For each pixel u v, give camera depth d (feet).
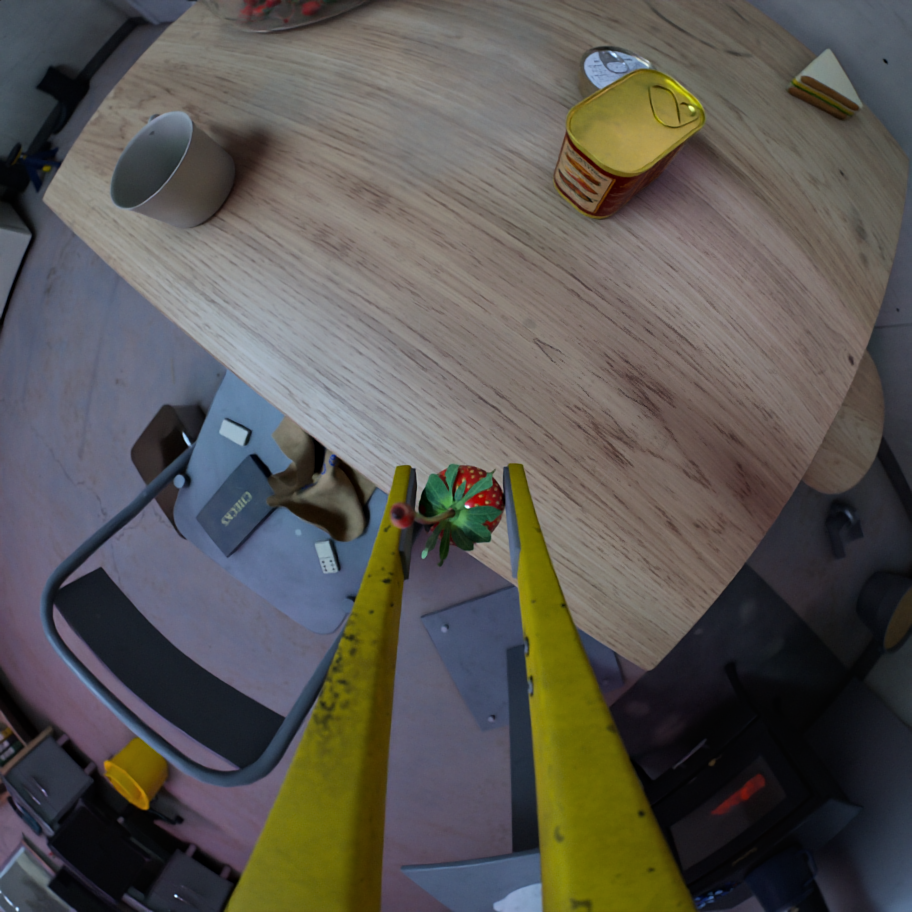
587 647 3.610
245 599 3.840
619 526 1.015
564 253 0.930
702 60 0.774
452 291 0.963
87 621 1.336
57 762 4.149
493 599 3.596
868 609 3.109
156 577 3.918
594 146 0.644
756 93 0.773
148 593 3.968
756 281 0.893
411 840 4.306
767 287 0.892
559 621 0.223
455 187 0.922
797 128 0.777
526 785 2.045
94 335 3.571
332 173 0.933
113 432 3.709
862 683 3.117
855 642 3.463
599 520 1.017
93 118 0.914
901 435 2.487
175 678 1.489
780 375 0.924
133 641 1.478
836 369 0.901
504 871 1.262
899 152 0.686
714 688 3.629
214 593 3.867
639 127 0.627
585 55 0.745
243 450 2.040
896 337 1.809
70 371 3.661
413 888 4.600
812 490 3.275
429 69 0.864
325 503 1.969
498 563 1.050
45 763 3.860
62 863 2.662
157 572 3.906
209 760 4.367
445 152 0.908
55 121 2.960
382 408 1.015
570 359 0.967
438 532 0.326
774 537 3.374
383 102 0.890
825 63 0.563
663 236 0.901
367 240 0.957
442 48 0.847
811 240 0.849
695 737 3.741
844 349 0.889
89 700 4.536
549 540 1.033
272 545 2.104
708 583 1.021
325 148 0.922
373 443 1.028
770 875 1.369
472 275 0.954
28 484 3.979
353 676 0.196
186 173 0.744
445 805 4.118
